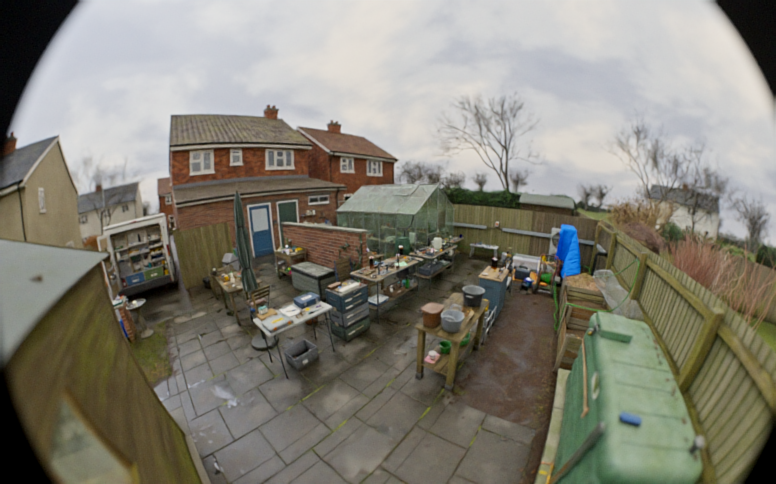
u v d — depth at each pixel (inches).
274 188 338.59
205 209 251.02
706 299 31.63
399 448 71.22
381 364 119.93
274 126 477.85
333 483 55.46
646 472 15.13
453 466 62.26
